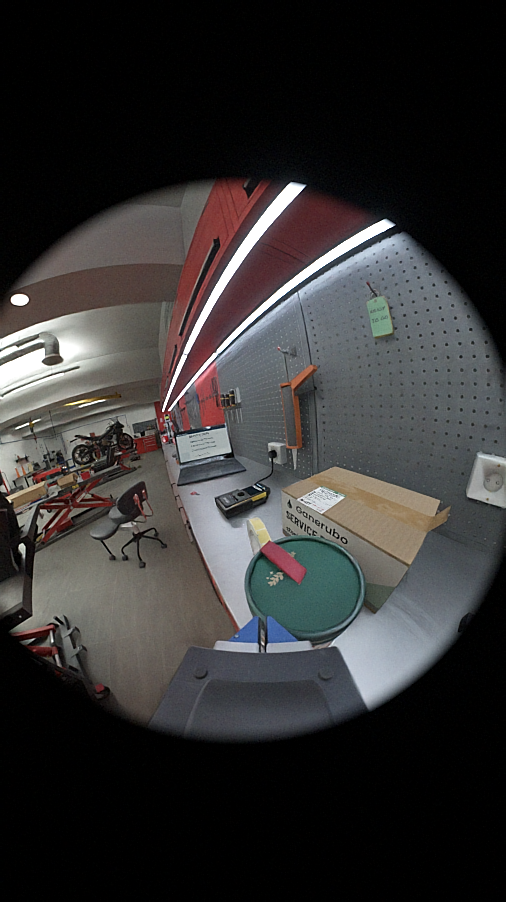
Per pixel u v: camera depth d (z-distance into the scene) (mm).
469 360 112
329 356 386
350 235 146
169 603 980
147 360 3045
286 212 124
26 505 1283
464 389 138
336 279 260
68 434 6339
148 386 5902
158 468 4749
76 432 6538
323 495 288
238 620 199
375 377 298
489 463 108
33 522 568
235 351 804
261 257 259
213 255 284
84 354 2225
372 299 208
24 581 339
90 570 1231
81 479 2120
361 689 66
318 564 152
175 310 735
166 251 574
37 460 4586
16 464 3334
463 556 142
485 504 125
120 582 1140
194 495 655
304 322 409
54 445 6037
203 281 365
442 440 201
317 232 162
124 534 1850
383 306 197
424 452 241
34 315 482
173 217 468
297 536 193
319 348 403
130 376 2970
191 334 658
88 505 2182
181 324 649
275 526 413
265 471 792
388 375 269
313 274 300
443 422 192
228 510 469
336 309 306
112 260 462
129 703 281
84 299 627
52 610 695
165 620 843
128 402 5687
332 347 367
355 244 159
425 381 203
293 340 472
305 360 463
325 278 281
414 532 147
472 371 114
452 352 135
